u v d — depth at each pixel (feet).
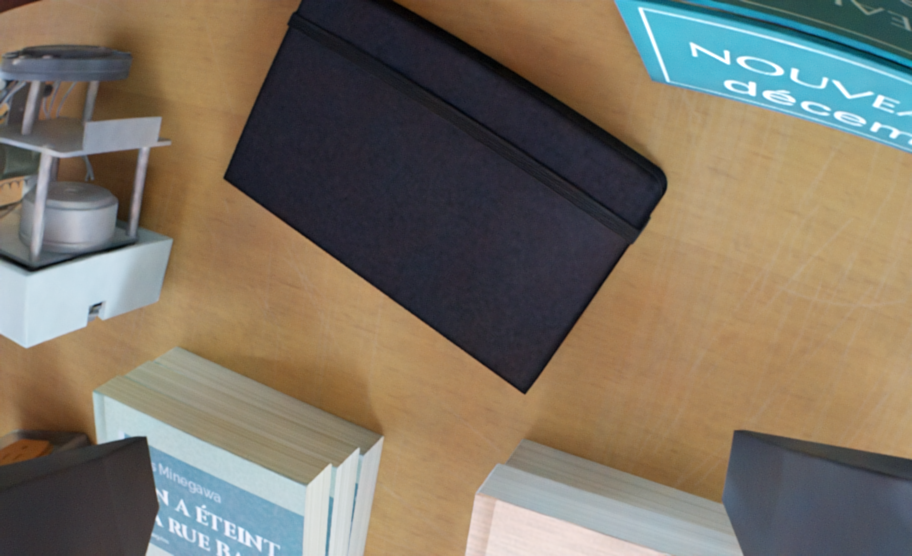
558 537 0.919
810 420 0.914
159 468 1.071
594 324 0.966
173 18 1.001
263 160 0.982
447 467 1.116
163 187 1.111
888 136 0.727
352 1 0.864
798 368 0.897
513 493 0.944
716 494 0.992
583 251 0.887
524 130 0.858
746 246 0.868
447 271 0.953
